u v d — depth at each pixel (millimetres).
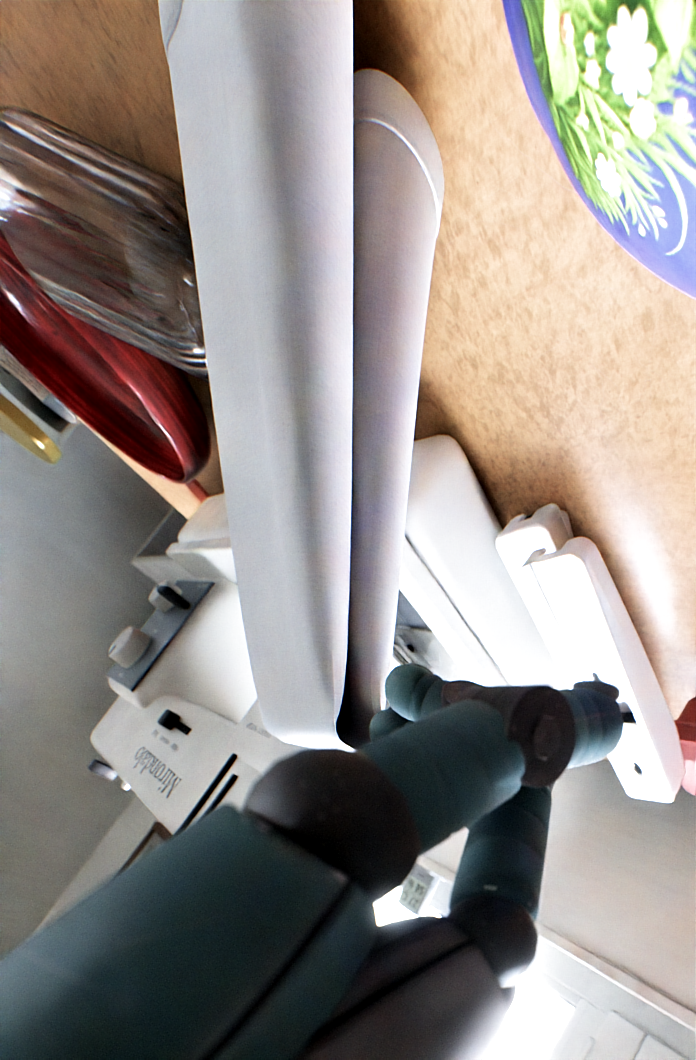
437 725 53
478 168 154
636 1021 661
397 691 92
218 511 401
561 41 74
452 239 175
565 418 214
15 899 1475
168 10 136
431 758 51
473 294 188
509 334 194
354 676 161
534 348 194
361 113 133
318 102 111
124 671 416
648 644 325
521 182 152
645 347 174
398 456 152
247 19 104
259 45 105
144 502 1365
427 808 50
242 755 277
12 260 233
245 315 146
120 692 419
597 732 71
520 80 133
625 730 303
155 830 1379
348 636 159
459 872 67
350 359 133
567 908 684
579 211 151
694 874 618
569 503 254
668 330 166
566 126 83
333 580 141
